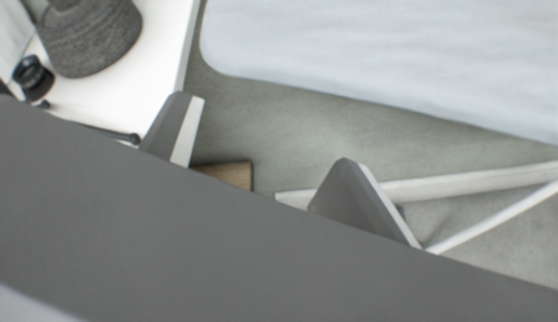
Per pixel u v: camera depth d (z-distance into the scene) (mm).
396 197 1121
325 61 276
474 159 992
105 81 449
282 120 837
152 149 64
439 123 857
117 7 431
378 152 949
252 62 290
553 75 245
